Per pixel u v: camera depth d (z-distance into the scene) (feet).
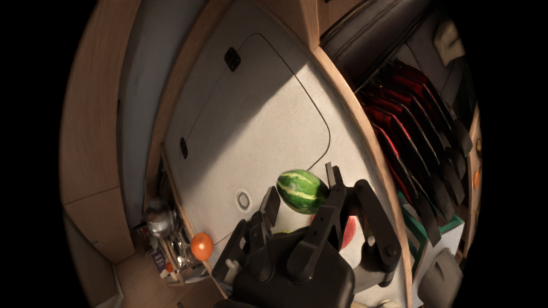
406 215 1.219
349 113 0.656
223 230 1.168
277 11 0.616
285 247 0.265
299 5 0.369
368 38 0.628
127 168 1.415
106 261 1.028
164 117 1.295
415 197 0.394
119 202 1.006
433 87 0.360
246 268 0.267
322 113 0.734
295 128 0.809
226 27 0.931
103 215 0.722
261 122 0.894
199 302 3.643
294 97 0.789
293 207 0.451
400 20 0.515
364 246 0.179
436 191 0.259
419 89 0.466
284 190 0.477
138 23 0.477
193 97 1.166
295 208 0.445
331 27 0.705
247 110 0.927
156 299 2.331
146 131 1.444
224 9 0.888
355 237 0.712
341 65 0.770
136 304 1.546
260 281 0.219
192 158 1.247
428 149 0.365
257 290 0.209
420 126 0.418
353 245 0.720
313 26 0.468
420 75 0.481
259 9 0.795
